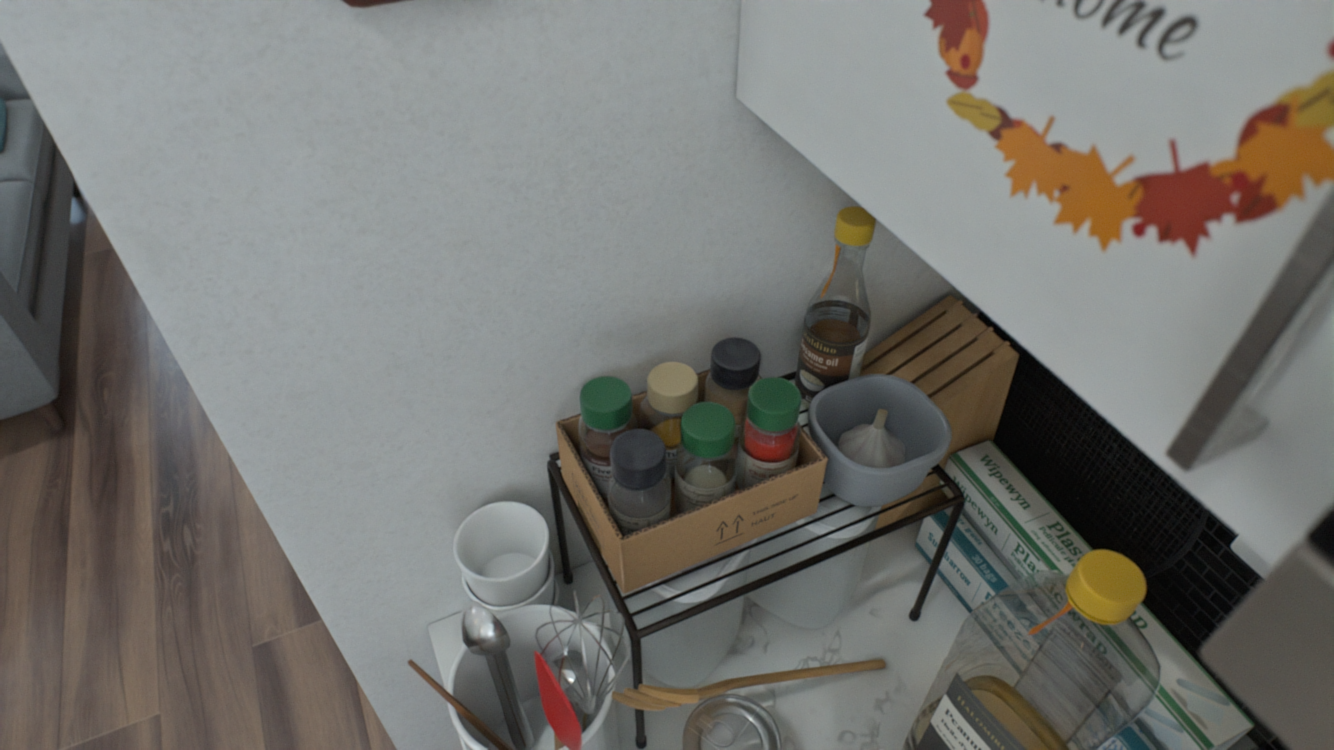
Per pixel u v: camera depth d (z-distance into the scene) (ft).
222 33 1.367
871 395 2.303
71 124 1.357
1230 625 0.763
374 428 2.056
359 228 1.696
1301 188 0.830
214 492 6.841
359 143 1.583
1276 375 0.914
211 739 5.392
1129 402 1.113
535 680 2.399
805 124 1.634
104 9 1.276
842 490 2.164
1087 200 1.075
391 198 1.684
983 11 1.138
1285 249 0.864
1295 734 0.731
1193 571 2.395
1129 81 0.971
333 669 5.737
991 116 1.183
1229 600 2.310
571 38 1.627
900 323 2.716
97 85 1.337
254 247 1.627
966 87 1.210
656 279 2.135
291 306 1.744
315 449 2.019
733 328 2.383
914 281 2.603
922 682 2.519
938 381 2.533
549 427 2.324
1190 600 2.436
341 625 2.498
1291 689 0.722
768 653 2.590
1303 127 0.811
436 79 1.567
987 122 1.193
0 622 5.996
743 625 2.659
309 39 1.429
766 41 1.672
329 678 5.690
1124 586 1.606
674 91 1.802
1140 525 2.413
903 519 2.172
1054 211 1.132
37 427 7.371
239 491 6.848
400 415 2.065
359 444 2.069
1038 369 2.627
